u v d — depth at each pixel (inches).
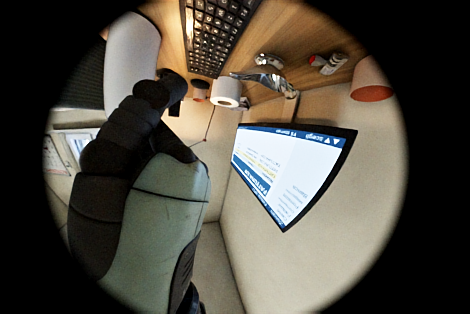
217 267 29.44
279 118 14.50
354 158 4.53
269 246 13.50
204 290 18.53
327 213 6.32
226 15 2.03
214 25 2.80
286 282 7.03
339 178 5.82
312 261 5.64
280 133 8.95
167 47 4.67
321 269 4.27
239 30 3.04
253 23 2.54
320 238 6.08
